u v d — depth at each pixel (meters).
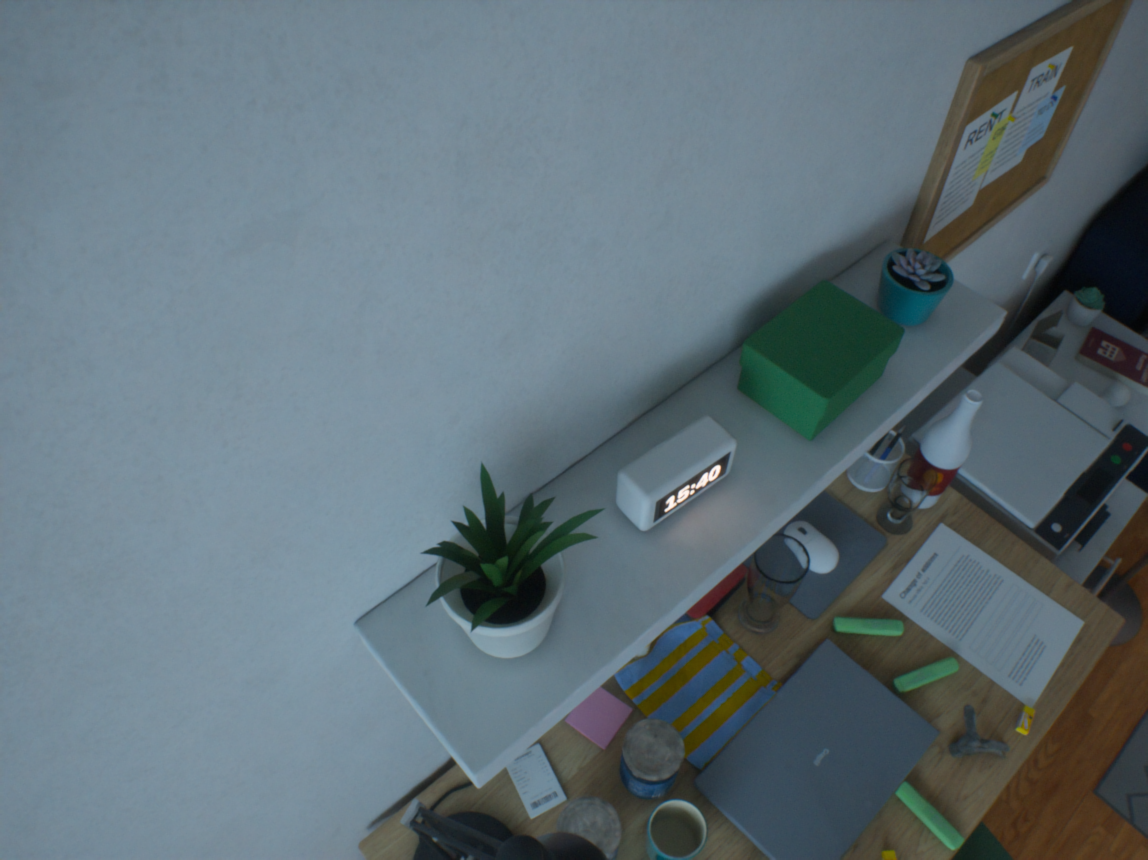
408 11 0.439
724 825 1.175
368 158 0.484
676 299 0.848
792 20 0.683
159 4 0.350
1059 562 1.624
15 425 0.428
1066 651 1.327
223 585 0.634
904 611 1.378
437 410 0.687
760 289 0.971
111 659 0.594
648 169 0.679
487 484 0.691
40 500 0.468
